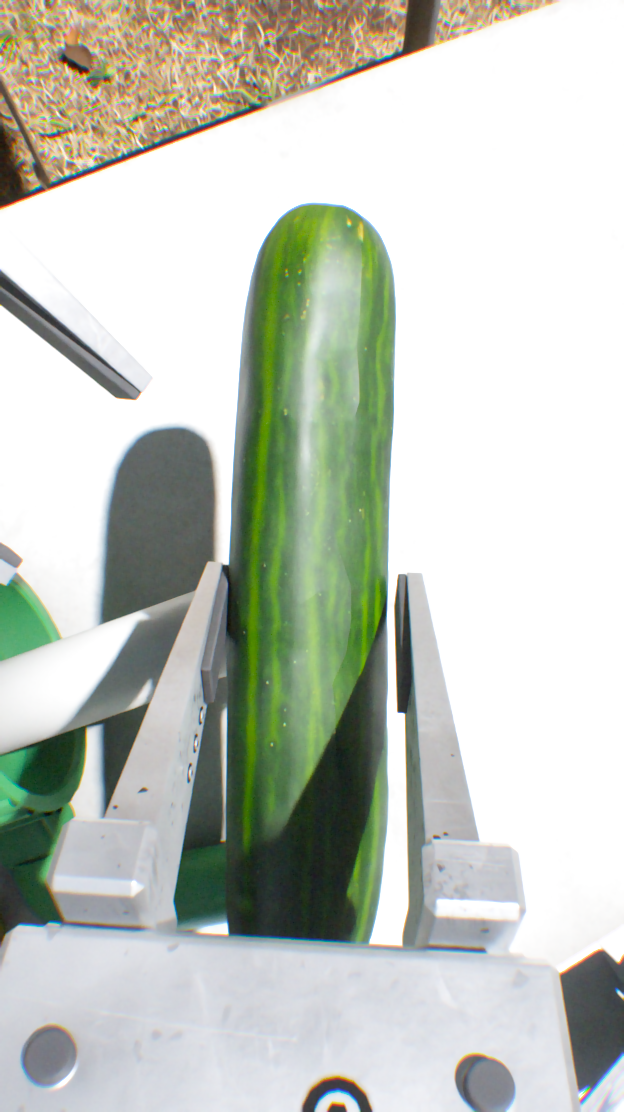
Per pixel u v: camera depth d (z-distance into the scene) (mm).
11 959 102
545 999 100
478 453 275
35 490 279
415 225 278
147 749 134
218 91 1025
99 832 116
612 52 277
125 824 118
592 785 272
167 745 135
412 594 172
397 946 116
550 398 275
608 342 275
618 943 270
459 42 279
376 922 272
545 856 271
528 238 277
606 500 274
